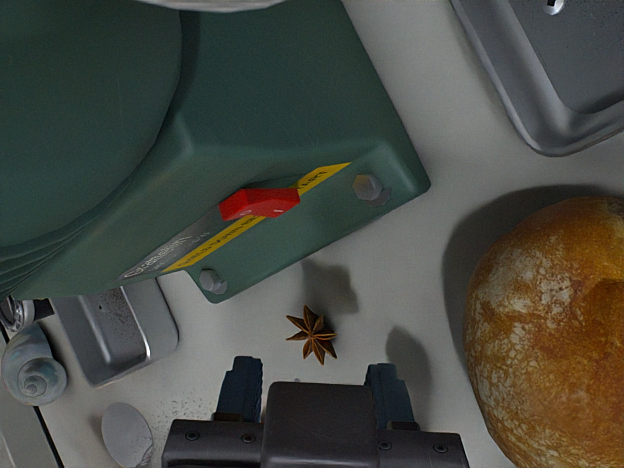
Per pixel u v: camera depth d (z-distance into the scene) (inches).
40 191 5.79
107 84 6.23
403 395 10.21
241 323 14.91
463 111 10.39
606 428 7.52
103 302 18.05
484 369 8.60
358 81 10.64
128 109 6.40
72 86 5.93
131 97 6.46
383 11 10.86
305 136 9.35
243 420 9.49
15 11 5.47
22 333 20.62
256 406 10.02
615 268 7.77
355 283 12.56
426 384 12.06
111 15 6.40
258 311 14.46
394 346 12.32
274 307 14.11
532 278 8.17
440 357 11.73
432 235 11.26
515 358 8.06
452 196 10.85
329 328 13.25
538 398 7.89
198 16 8.87
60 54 5.86
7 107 5.51
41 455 25.87
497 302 8.38
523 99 9.11
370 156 10.72
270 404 8.01
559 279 8.06
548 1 8.98
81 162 5.97
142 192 8.82
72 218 6.73
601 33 8.74
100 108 6.15
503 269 8.50
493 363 8.41
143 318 15.80
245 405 9.83
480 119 10.24
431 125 10.79
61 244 7.38
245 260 13.33
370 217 11.31
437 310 11.54
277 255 12.81
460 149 10.57
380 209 11.11
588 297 7.89
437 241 11.22
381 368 10.87
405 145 10.82
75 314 18.37
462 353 11.42
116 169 6.48
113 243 10.37
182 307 16.16
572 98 9.16
